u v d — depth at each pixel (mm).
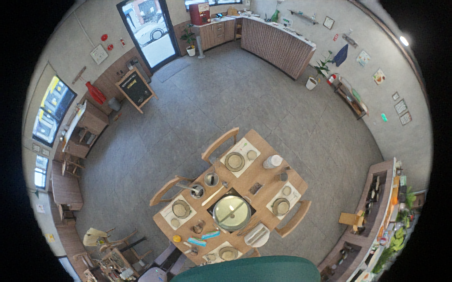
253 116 1970
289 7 1497
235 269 90
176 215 823
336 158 1705
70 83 644
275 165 783
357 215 970
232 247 731
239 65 2435
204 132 1876
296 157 1735
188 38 2121
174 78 2322
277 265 88
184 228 803
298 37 1346
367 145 1777
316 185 1568
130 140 1839
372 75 1044
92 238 572
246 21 1821
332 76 2154
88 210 1219
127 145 1806
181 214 818
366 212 1015
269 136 1852
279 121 1943
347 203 1378
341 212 1336
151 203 805
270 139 1836
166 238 1306
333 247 1071
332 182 1561
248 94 2128
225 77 2285
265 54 2320
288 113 2001
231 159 981
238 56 2576
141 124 1945
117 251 584
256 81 2252
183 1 1231
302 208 846
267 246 1280
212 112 1996
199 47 2269
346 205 1368
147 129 1907
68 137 939
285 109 2029
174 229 794
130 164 1688
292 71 2137
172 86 2235
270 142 1820
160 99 2126
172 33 1911
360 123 2002
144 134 1875
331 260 836
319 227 1304
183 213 824
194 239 743
